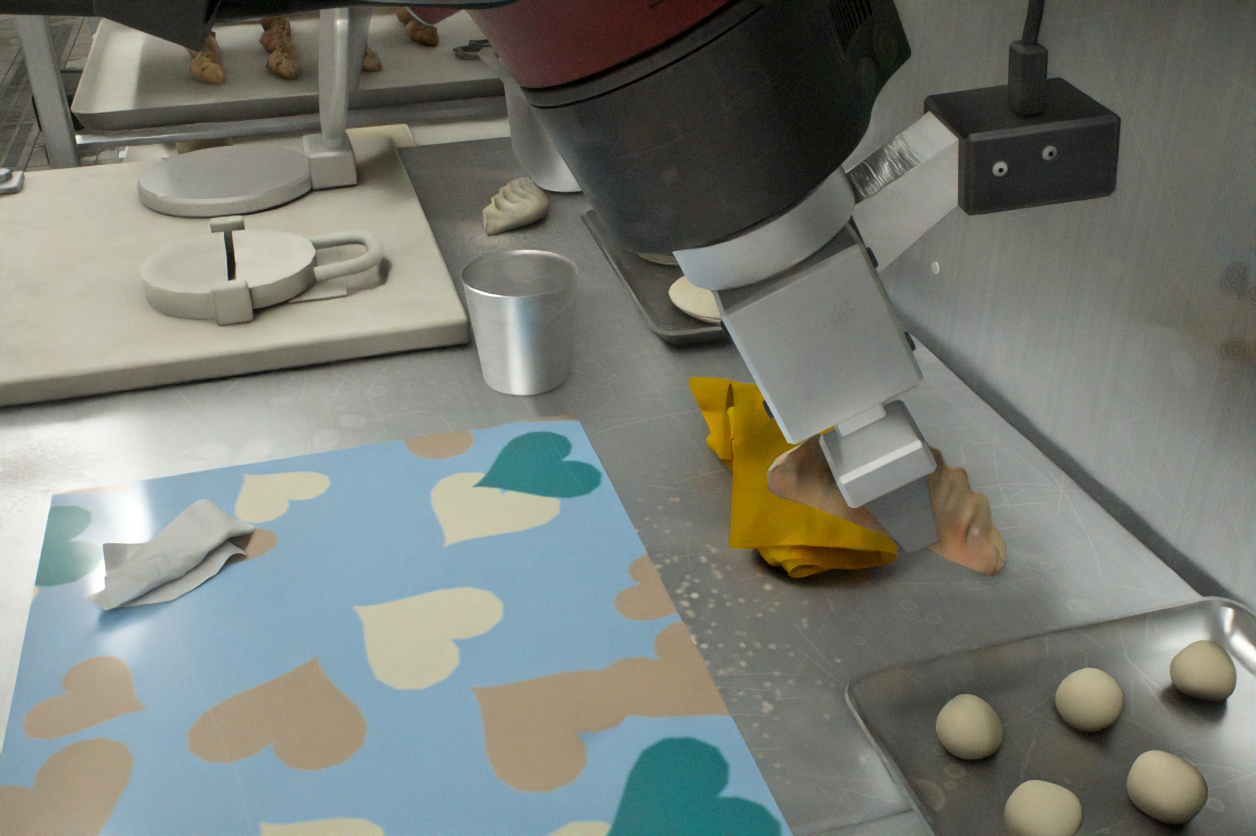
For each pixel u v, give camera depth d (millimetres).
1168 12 574
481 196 1091
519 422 748
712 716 531
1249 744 510
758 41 297
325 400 776
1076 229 667
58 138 1174
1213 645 531
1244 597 585
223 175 1037
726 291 346
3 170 1061
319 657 566
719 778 500
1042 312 709
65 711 538
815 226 335
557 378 781
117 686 551
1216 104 554
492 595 604
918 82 805
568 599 601
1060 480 688
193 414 763
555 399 774
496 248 988
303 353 808
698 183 311
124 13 172
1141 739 513
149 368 784
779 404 352
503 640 575
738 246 335
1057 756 505
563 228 1023
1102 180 338
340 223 983
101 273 902
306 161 1063
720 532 649
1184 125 575
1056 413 711
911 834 476
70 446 732
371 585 612
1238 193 549
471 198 1087
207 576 617
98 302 859
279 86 1359
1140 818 477
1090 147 333
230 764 510
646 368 809
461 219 1043
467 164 1166
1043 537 642
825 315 340
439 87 1295
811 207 333
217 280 868
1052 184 338
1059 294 691
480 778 502
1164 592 602
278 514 666
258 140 1696
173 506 674
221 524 635
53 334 816
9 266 916
